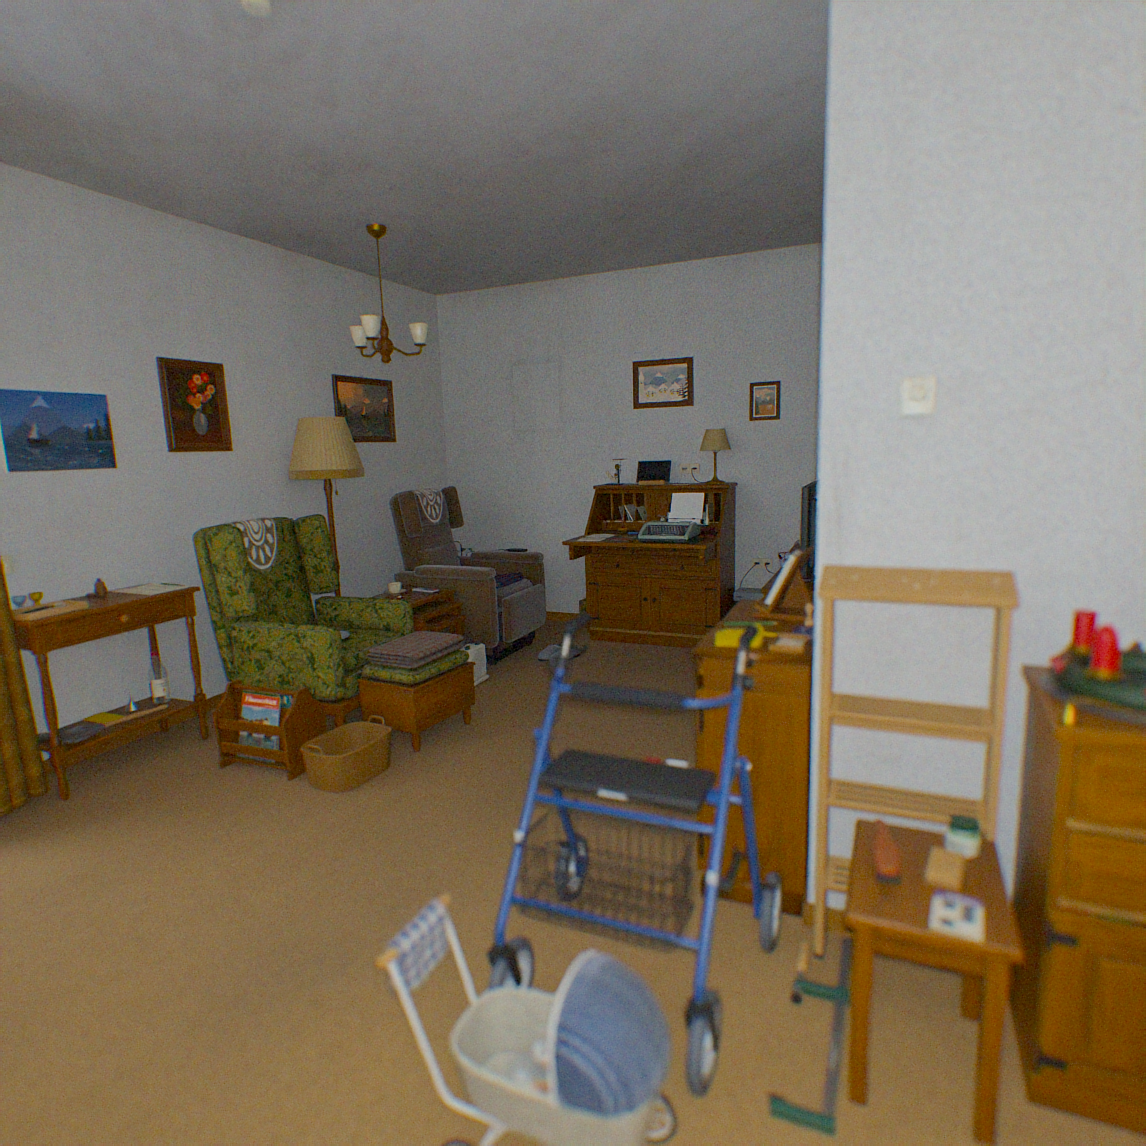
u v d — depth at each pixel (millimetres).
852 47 1652
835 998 1756
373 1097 1546
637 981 1308
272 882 2339
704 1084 1488
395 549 5380
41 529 3152
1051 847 1396
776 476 4901
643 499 5258
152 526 3620
